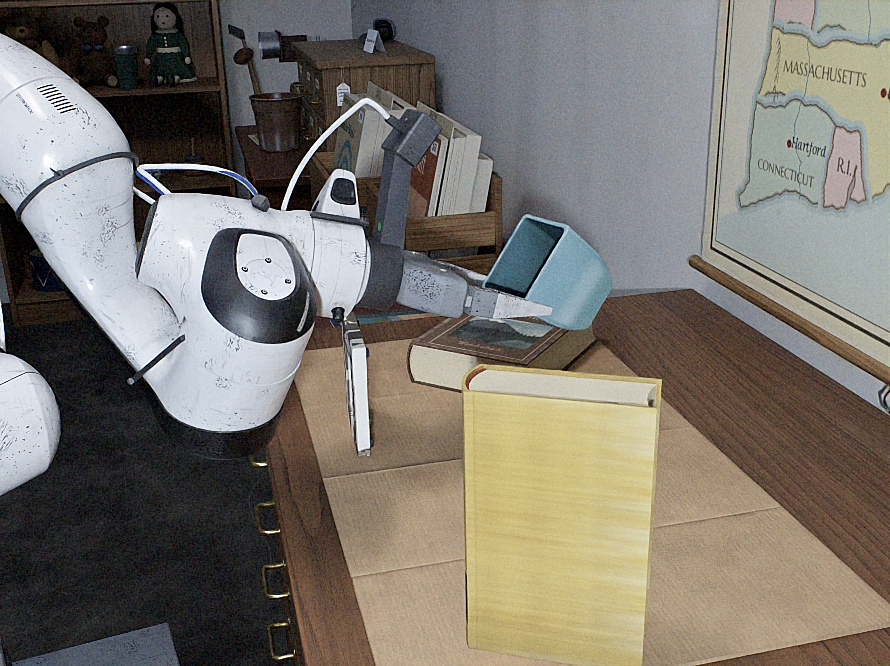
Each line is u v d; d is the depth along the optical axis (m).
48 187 0.788
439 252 1.982
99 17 3.737
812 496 0.891
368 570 0.794
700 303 1.372
